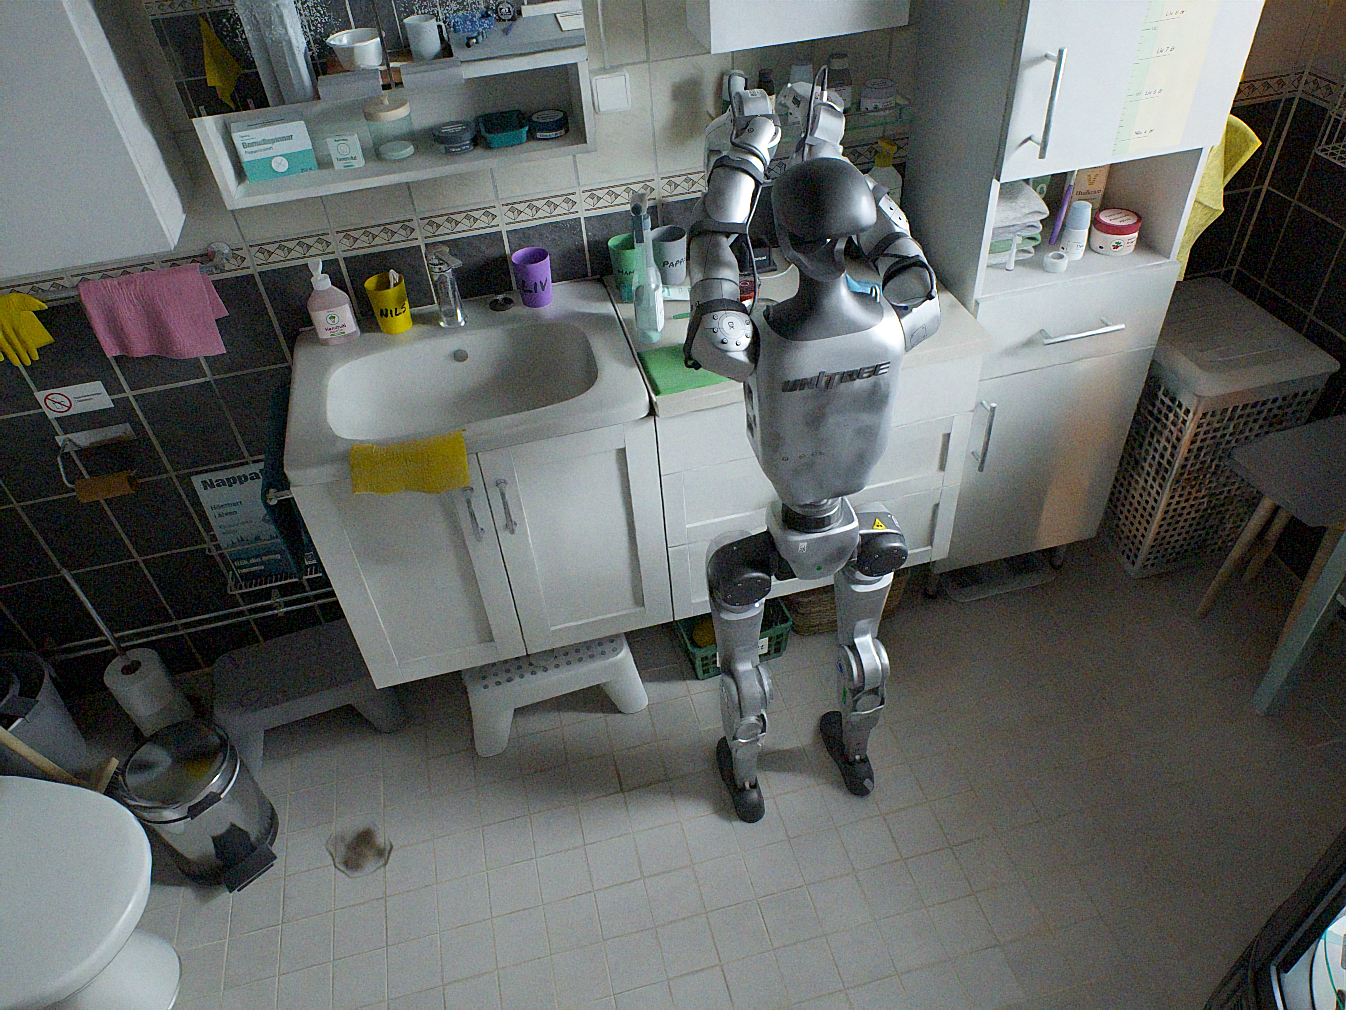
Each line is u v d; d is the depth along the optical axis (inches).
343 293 69.28
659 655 90.36
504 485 64.24
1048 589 93.26
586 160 69.90
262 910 74.13
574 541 69.96
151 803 68.86
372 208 68.40
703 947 69.76
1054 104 58.86
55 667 88.15
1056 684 84.91
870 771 77.45
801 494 54.85
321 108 62.95
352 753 84.42
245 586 87.41
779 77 69.40
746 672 68.17
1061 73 57.68
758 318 49.65
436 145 63.27
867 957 68.45
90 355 70.31
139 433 75.22
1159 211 72.01
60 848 59.91
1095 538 98.00
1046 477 83.30
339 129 64.04
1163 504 85.90
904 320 49.78
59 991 55.45
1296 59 78.66
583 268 75.29
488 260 72.99
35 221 54.54
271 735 86.47
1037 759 79.43
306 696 81.05
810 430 51.49
